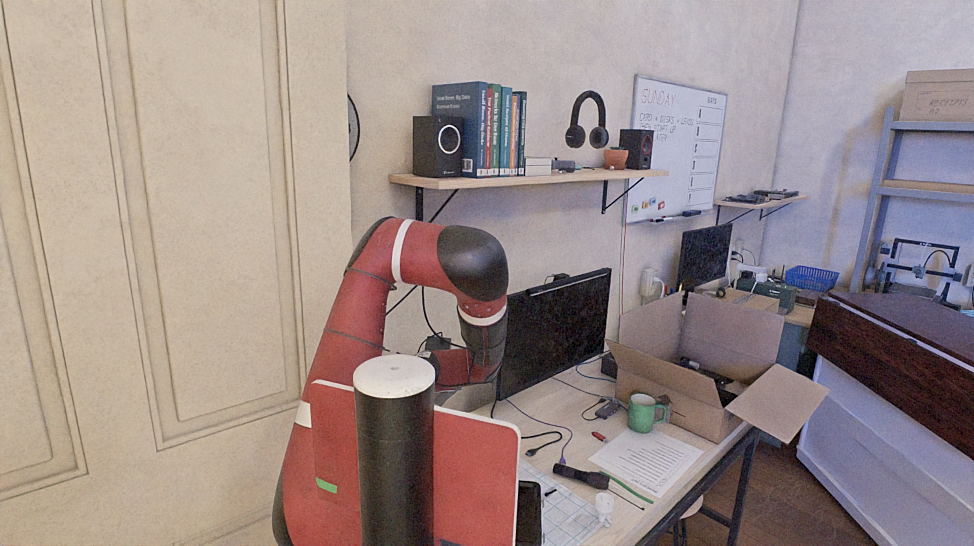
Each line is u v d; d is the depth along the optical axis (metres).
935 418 1.682
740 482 1.910
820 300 2.348
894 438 1.946
